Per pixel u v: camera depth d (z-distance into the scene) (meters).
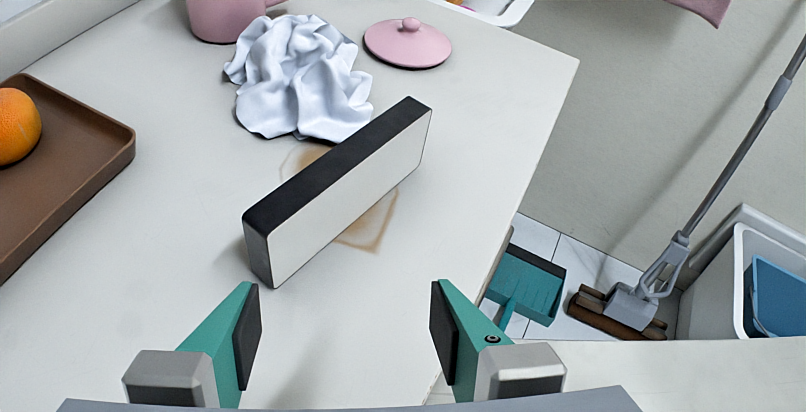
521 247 1.418
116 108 0.375
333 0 0.532
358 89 0.406
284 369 0.257
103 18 0.457
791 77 0.765
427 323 0.288
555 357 0.097
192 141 0.361
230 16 0.426
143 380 0.085
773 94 0.798
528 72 0.484
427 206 0.348
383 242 0.323
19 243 0.256
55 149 0.332
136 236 0.299
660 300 1.349
